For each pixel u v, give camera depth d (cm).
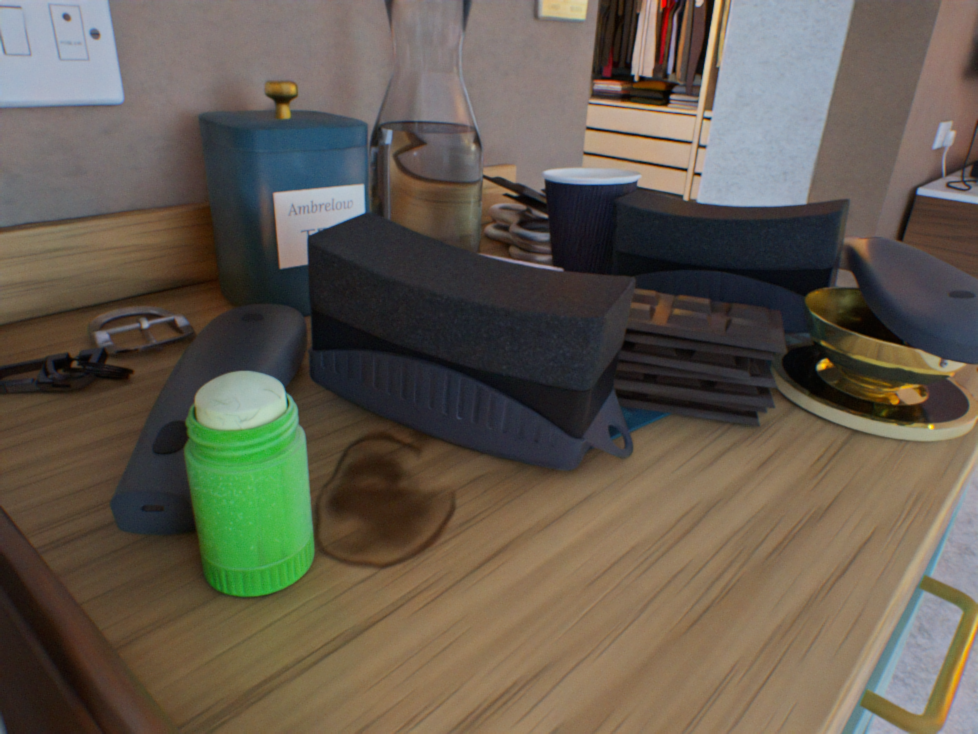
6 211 44.9
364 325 33.7
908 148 210.5
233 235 47.3
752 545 28.9
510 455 33.0
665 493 32.0
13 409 35.8
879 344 36.8
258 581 24.5
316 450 33.8
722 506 31.3
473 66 70.6
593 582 26.4
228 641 23.0
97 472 31.2
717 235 47.3
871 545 29.3
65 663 20.1
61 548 26.6
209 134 46.1
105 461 32.0
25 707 19.8
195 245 53.2
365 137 47.9
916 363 36.8
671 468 33.9
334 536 28.1
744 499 31.8
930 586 46.2
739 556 28.2
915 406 39.4
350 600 25.0
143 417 35.8
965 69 233.1
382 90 63.4
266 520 23.6
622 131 589.0
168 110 50.3
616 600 25.6
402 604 24.9
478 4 68.5
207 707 20.8
